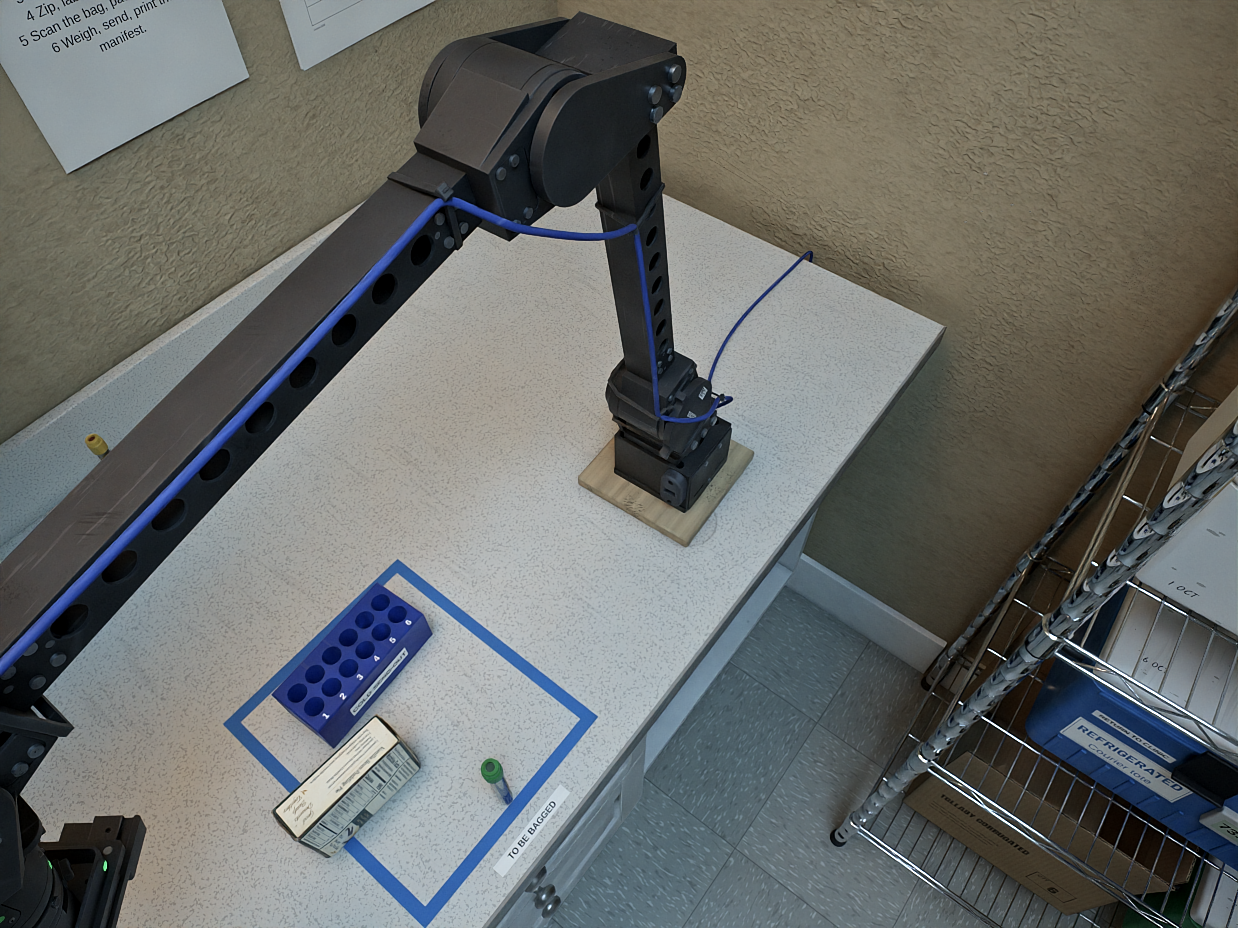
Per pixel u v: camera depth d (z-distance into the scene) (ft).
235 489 3.031
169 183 2.791
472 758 2.446
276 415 1.160
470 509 2.975
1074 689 3.172
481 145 1.234
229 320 3.214
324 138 3.216
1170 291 2.927
